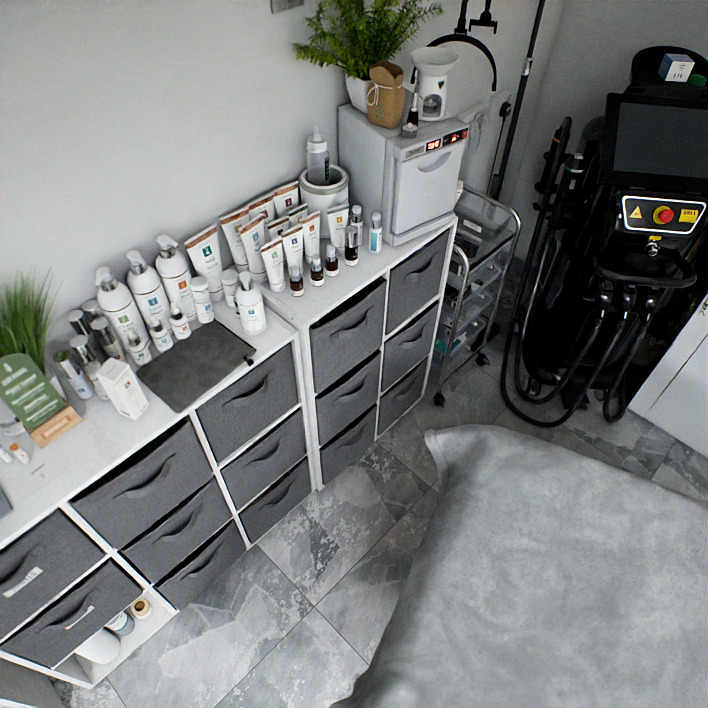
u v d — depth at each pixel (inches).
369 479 78.66
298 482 70.45
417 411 86.42
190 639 64.49
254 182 51.18
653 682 34.80
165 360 47.73
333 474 76.63
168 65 38.47
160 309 47.45
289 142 51.54
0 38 29.98
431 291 67.10
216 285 51.51
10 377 39.49
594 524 41.58
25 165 35.10
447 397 88.24
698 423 78.53
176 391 45.61
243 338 50.01
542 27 73.42
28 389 40.65
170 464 45.93
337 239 54.51
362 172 54.61
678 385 77.46
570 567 39.81
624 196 60.49
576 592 38.59
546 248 74.07
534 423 84.17
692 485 78.06
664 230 61.29
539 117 86.85
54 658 50.85
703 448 80.58
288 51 45.42
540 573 39.49
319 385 57.78
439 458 50.28
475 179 84.54
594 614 37.62
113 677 61.59
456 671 35.22
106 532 45.27
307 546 72.18
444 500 45.71
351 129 52.70
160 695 60.51
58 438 42.90
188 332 49.35
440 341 83.92
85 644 55.51
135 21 35.01
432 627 37.18
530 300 80.78
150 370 46.92
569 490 43.01
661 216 59.59
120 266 45.34
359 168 54.75
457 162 53.03
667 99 57.92
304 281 53.42
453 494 45.18
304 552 71.65
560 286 74.14
